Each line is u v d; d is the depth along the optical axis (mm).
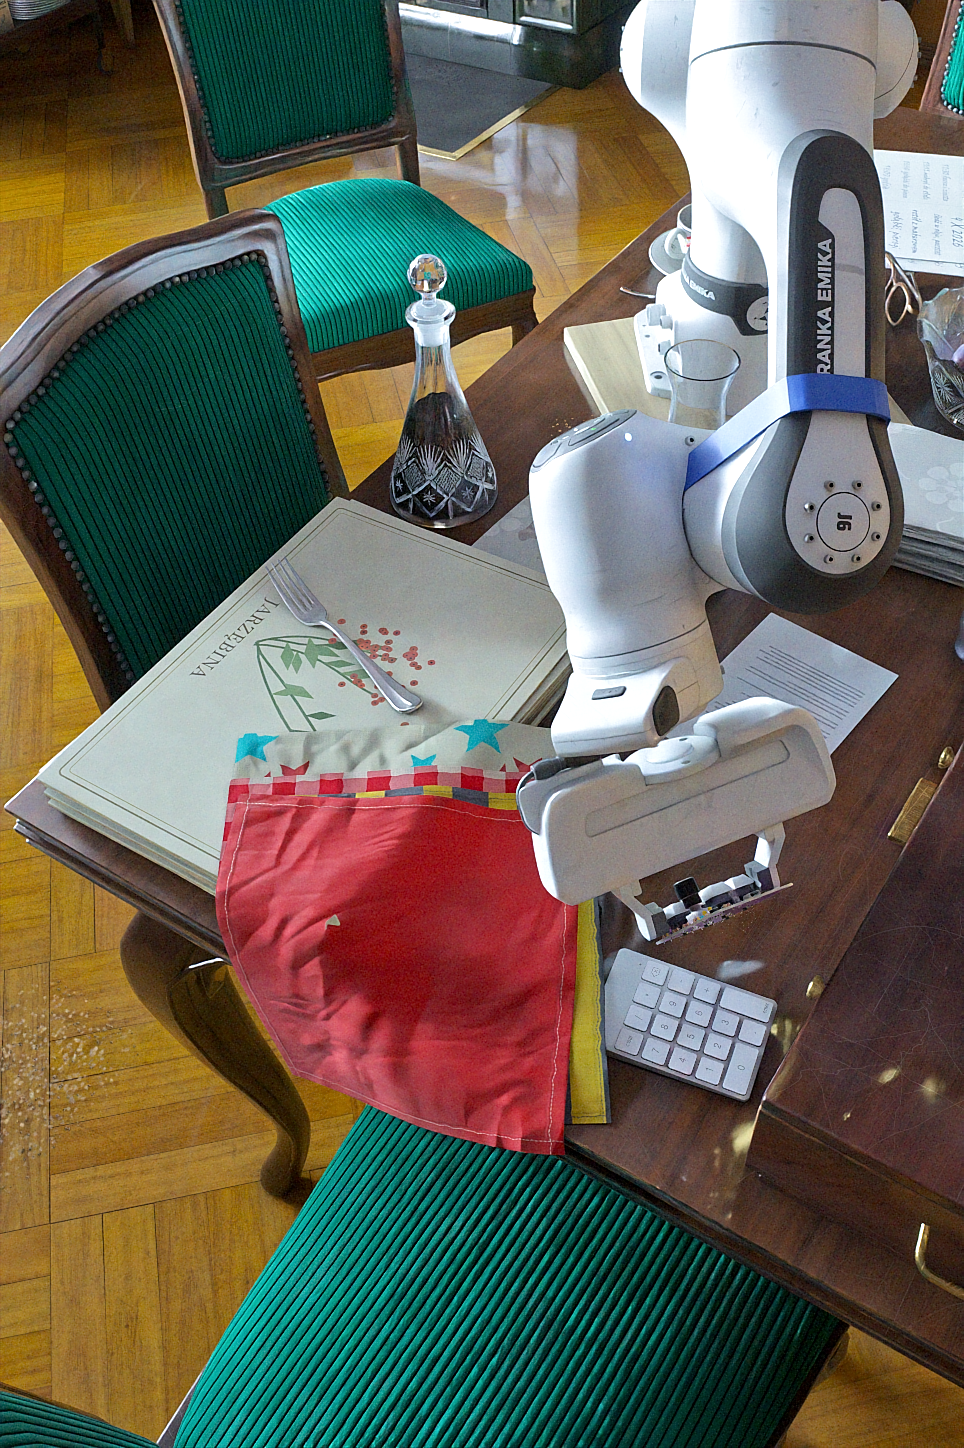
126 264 1257
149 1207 1616
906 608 1170
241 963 957
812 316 697
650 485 767
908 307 1447
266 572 1181
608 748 759
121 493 1280
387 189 2342
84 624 1303
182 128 3742
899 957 813
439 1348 1012
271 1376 1016
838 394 696
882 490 708
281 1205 1612
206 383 1339
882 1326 787
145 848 998
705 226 1235
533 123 3663
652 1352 1012
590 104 3737
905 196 1688
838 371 702
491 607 1139
